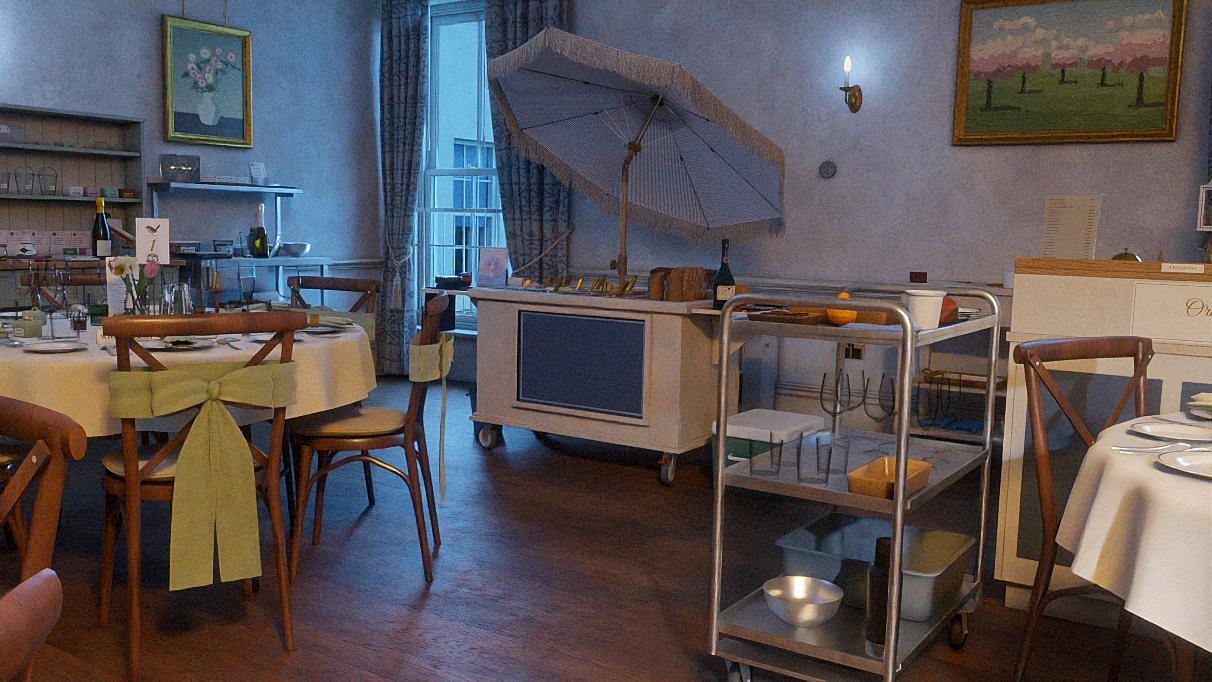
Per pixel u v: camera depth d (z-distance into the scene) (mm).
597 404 4699
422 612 2997
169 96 5976
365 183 7320
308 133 6870
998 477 4833
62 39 5482
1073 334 2956
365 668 2615
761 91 5806
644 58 4326
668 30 6103
